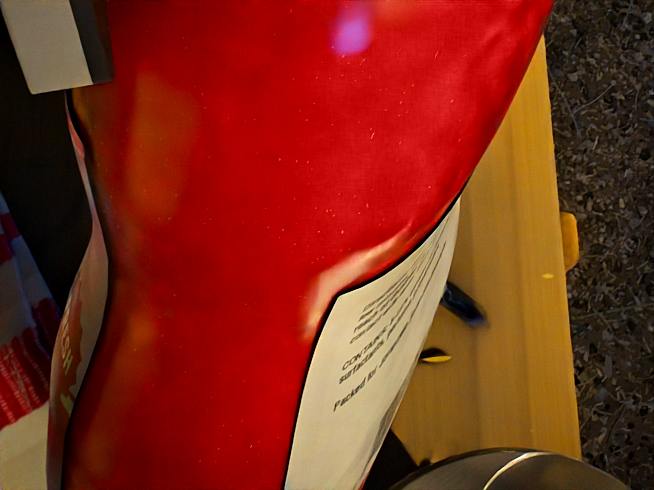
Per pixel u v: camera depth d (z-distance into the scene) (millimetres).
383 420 194
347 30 118
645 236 1441
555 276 490
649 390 1383
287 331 157
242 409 168
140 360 169
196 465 174
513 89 151
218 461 173
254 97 123
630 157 1471
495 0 126
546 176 503
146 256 150
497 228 494
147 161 135
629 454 1358
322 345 162
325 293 149
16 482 435
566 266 535
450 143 137
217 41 121
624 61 1510
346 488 196
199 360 164
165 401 170
